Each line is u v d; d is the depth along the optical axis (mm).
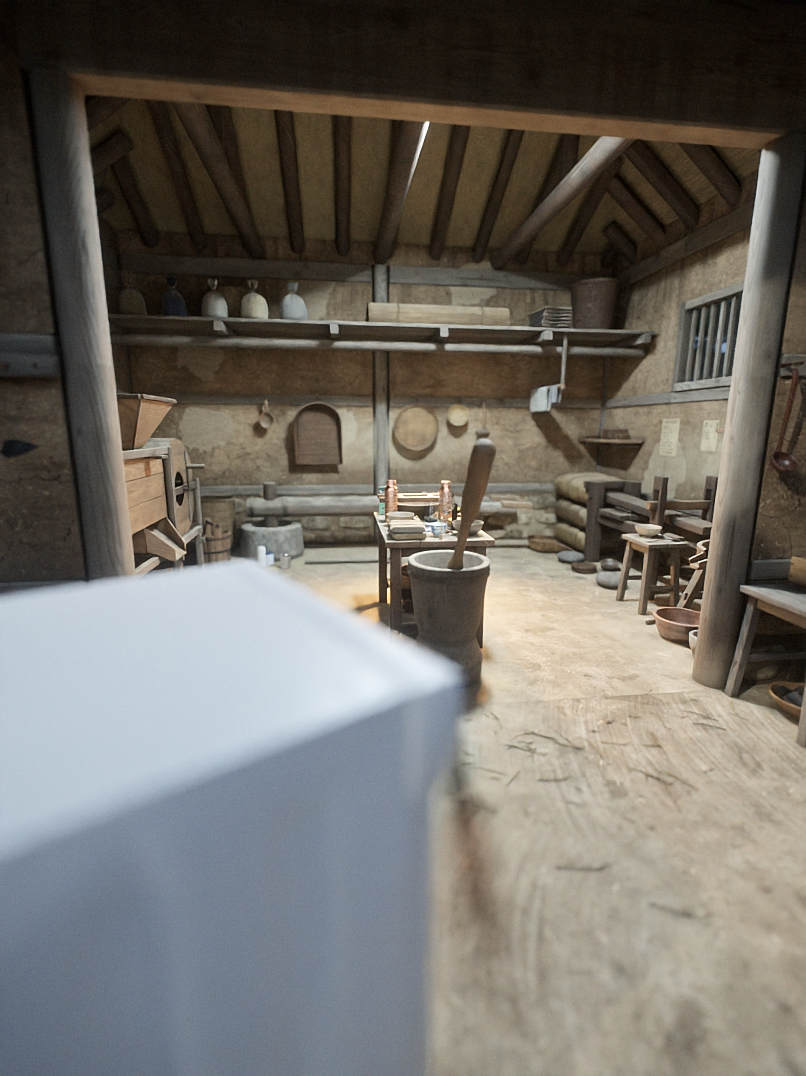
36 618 715
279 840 463
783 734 1944
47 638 648
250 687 529
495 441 5101
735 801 1592
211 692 519
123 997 398
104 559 1832
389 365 4826
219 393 4685
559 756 1806
